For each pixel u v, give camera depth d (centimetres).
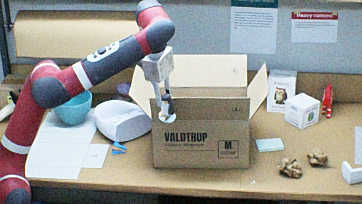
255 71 318.3
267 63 318.4
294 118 299.5
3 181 223.4
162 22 214.0
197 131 265.7
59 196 371.7
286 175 267.5
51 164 279.1
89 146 290.8
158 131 266.7
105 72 211.5
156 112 260.6
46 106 212.2
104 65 210.7
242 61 288.6
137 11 224.2
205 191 262.0
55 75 212.1
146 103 269.6
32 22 294.9
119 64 211.9
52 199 373.4
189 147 269.3
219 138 266.5
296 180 264.2
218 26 313.0
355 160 274.7
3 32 322.5
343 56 311.5
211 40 316.7
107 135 292.1
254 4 305.4
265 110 314.0
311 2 301.5
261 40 313.1
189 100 253.9
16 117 229.7
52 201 374.1
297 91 319.7
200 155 270.6
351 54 310.5
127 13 292.5
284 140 290.5
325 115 308.1
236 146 267.7
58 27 293.1
